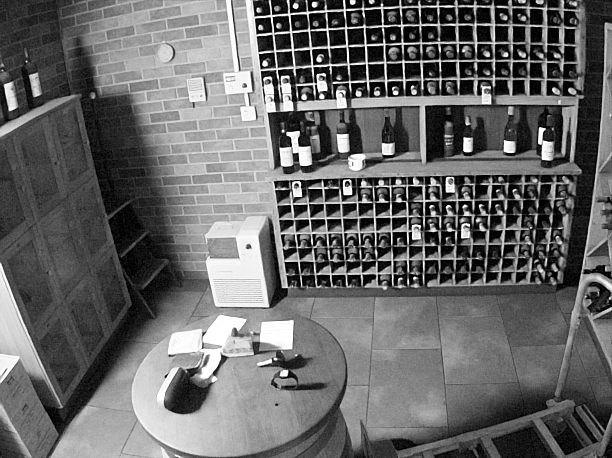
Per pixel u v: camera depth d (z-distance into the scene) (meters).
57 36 3.080
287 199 3.297
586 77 2.887
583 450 1.863
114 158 3.510
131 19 3.041
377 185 3.121
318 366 1.561
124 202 3.451
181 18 3.016
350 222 3.393
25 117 2.400
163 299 3.670
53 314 2.518
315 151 3.187
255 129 3.304
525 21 2.636
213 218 3.633
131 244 3.435
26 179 2.315
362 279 3.426
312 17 2.834
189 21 3.022
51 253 2.527
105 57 3.174
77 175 2.796
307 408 1.407
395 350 3.002
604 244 2.705
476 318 3.193
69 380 2.706
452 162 3.022
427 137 3.187
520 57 2.720
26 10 2.696
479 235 3.307
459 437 2.043
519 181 3.022
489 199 3.071
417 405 2.595
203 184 3.526
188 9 2.987
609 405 2.385
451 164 2.993
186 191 3.560
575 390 2.528
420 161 3.068
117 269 3.230
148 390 1.503
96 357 2.997
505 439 2.317
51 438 2.417
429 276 3.487
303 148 2.965
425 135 2.942
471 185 3.145
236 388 1.497
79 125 2.785
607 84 2.463
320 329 1.724
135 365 3.027
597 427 1.959
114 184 3.600
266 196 3.510
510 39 2.648
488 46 2.810
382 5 2.638
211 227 3.668
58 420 2.577
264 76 2.967
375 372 2.850
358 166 2.986
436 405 2.580
